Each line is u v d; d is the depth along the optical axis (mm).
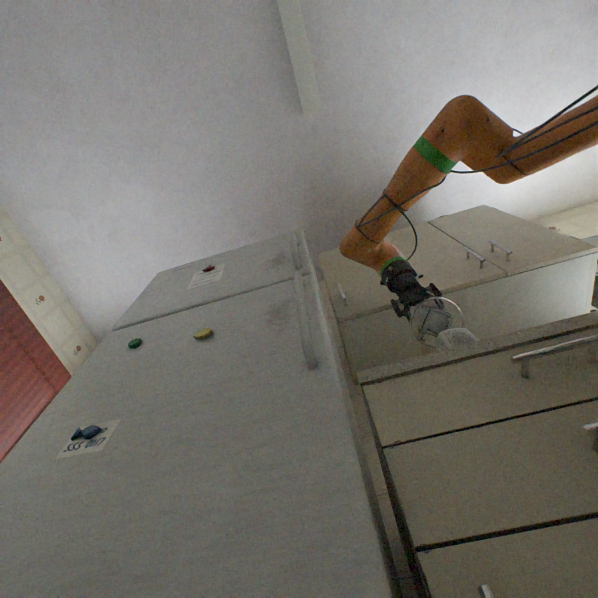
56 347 2081
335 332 1710
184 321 808
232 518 348
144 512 385
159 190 1973
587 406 438
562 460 392
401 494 412
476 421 466
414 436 474
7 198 1965
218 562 315
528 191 2049
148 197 1989
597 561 310
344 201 2039
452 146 841
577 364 497
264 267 967
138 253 2147
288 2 1527
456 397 510
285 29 1572
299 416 441
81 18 1599
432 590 327
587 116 692
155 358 692
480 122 807
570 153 760
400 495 411
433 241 1518
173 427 495
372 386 579
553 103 1833
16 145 1839
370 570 275
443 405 504
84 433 526
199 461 426
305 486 355
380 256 1109
